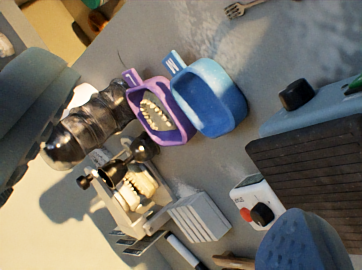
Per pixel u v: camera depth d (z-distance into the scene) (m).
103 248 1.190
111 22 0.725
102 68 0.842
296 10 0.456
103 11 1.643
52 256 1.143
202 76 0.574
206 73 0.575
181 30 0.608
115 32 0.734
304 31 0.464
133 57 0.738
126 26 0.700
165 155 0.863
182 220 0.879
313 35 0.459
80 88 0.918
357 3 0.405
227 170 0.731
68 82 0.095
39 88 0.085
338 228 0.436
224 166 0.731
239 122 0.595
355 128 0.350
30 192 1.142
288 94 0.452
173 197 0.937
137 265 1.216
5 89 0.077
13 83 0.080
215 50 0.581
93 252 1.179
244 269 0.847
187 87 0.654
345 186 0.393
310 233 0.104
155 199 1.005
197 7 0.559
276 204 0.595
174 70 0.615
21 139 0.069
